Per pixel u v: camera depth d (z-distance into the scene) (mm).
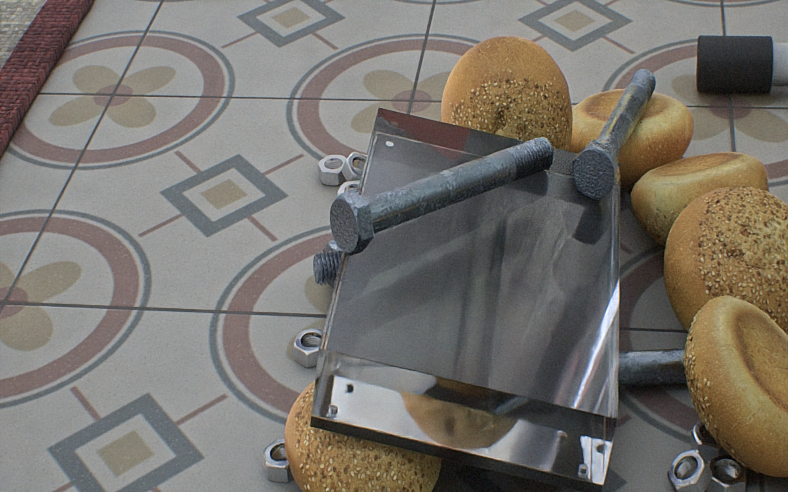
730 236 727
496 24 1022
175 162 913
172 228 859
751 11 1012
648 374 718
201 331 784
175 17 1061
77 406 744
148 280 822
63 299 813
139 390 751
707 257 726
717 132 899
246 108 957
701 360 659
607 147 744
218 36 1035
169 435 723
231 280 817
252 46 1020
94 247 849
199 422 729
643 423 708
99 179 904
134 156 921
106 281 823
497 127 803
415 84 966
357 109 947
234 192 883
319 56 1003
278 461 704
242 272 822
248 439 718
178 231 856
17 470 711
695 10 1018
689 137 833
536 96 798
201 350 772
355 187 866
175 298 807
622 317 770
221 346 773
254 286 811
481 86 801
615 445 698
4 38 1032
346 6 1057
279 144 921
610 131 771
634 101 812
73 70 1011
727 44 919
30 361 774
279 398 739
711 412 655
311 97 962
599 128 827
